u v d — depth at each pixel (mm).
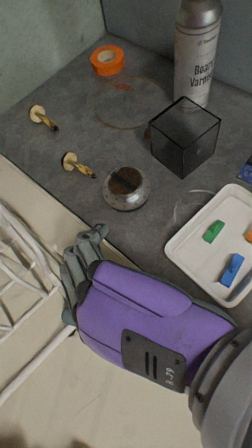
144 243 431
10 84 597
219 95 552
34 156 541
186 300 163
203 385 138
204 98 519
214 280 391
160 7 548
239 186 431
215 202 428
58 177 511
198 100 516
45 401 257
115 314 173
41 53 610
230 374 131
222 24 490
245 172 464
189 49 437
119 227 449
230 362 136
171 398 246
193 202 453
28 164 534
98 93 599
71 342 276
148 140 525
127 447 236
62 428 247
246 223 423
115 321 173
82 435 243
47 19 584
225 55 522
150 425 240
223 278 378
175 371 158
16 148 556
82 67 644
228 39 499
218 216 434
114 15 641
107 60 644
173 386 165
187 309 160
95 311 180
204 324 153
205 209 420
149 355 164
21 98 631
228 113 529
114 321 173
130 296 168
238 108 531
